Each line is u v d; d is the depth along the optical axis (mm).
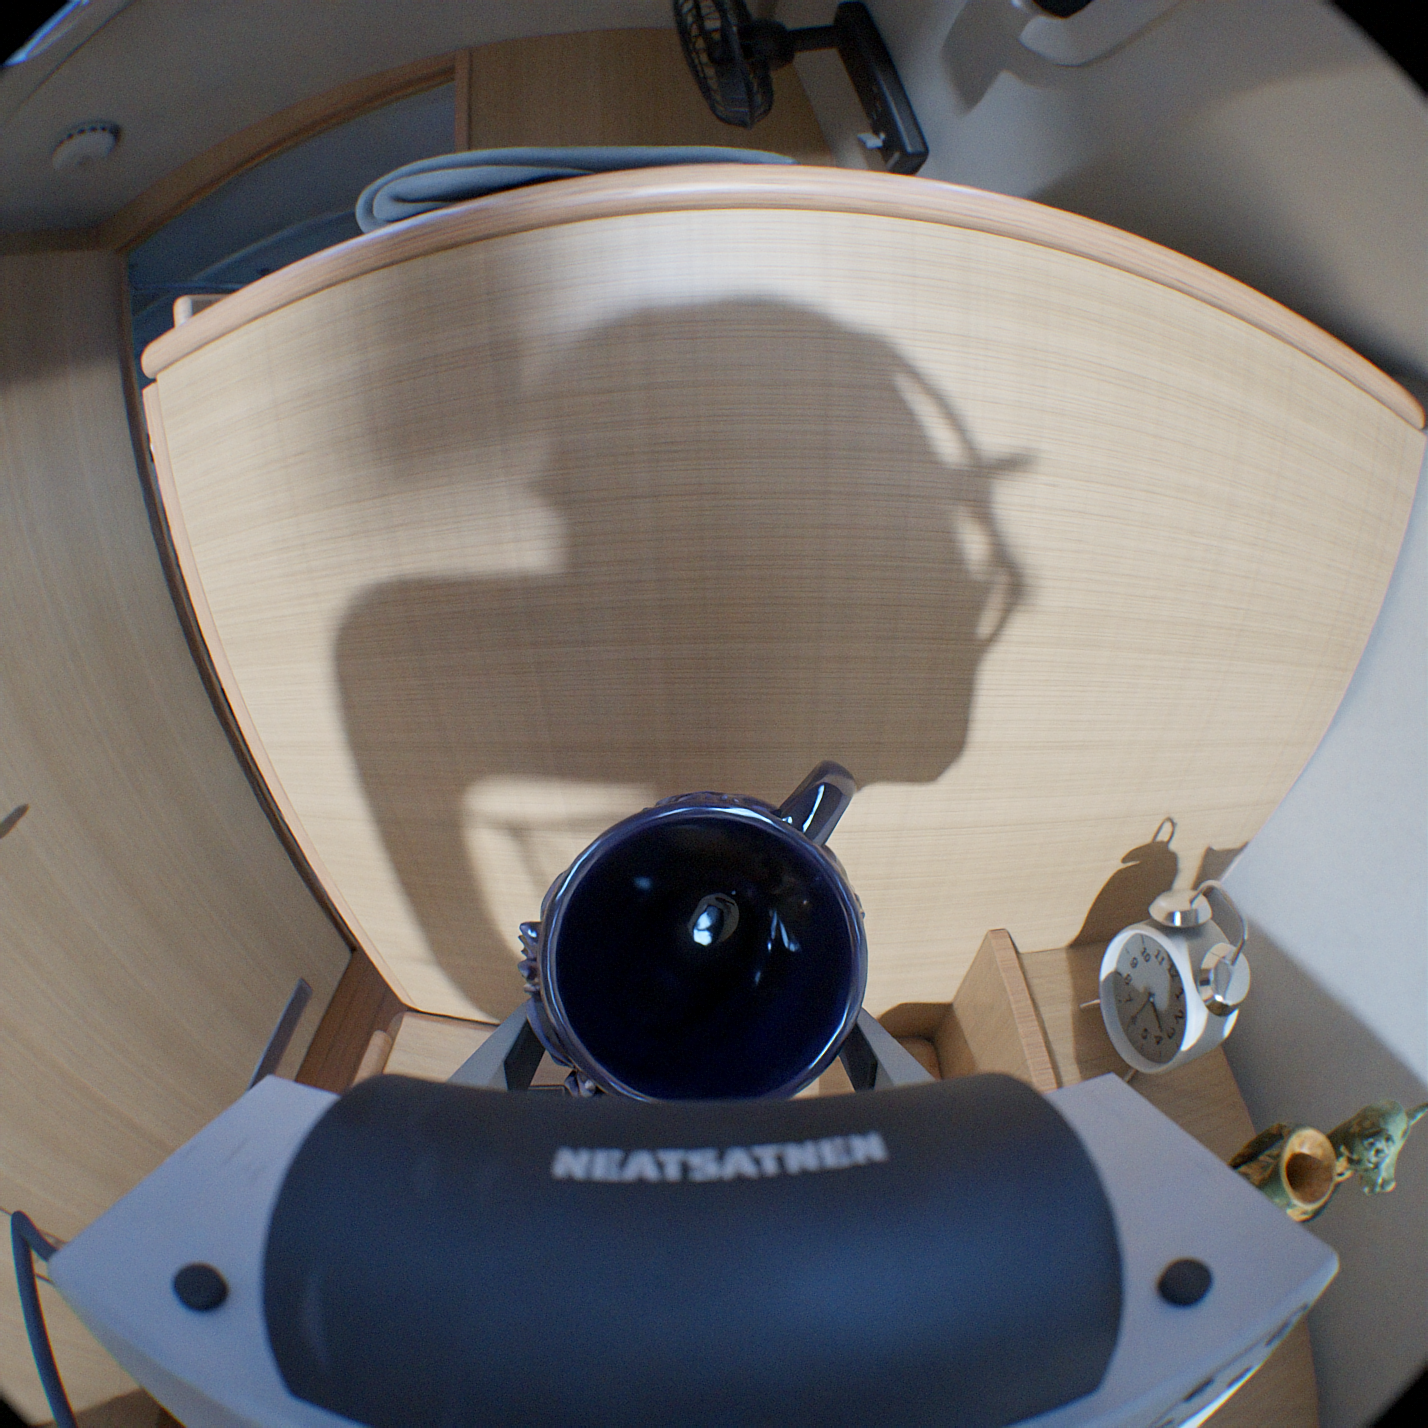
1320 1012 200
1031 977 354
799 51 259
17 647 460
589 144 471
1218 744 263
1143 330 154
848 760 282
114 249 411
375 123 508
